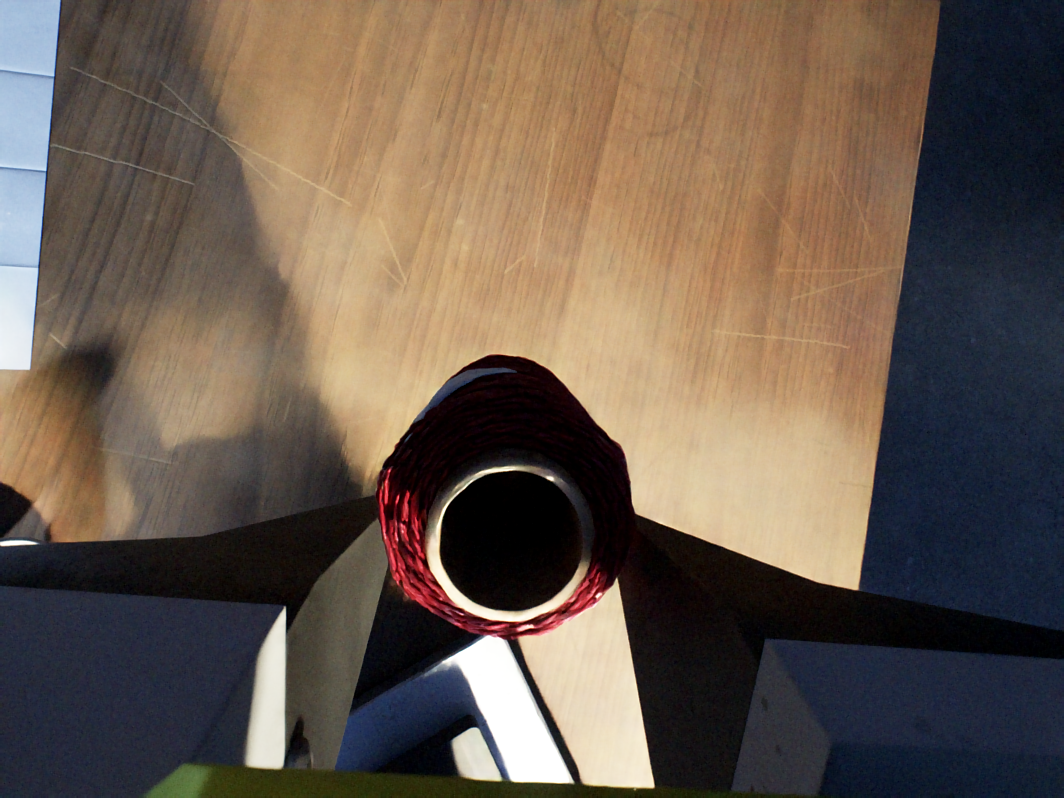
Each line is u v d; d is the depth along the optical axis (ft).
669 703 0.242
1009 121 4.732
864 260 1.408
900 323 4.290
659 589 0.268
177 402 1.035
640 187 1.287
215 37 1.108
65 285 1.011
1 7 1.028
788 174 1.381
